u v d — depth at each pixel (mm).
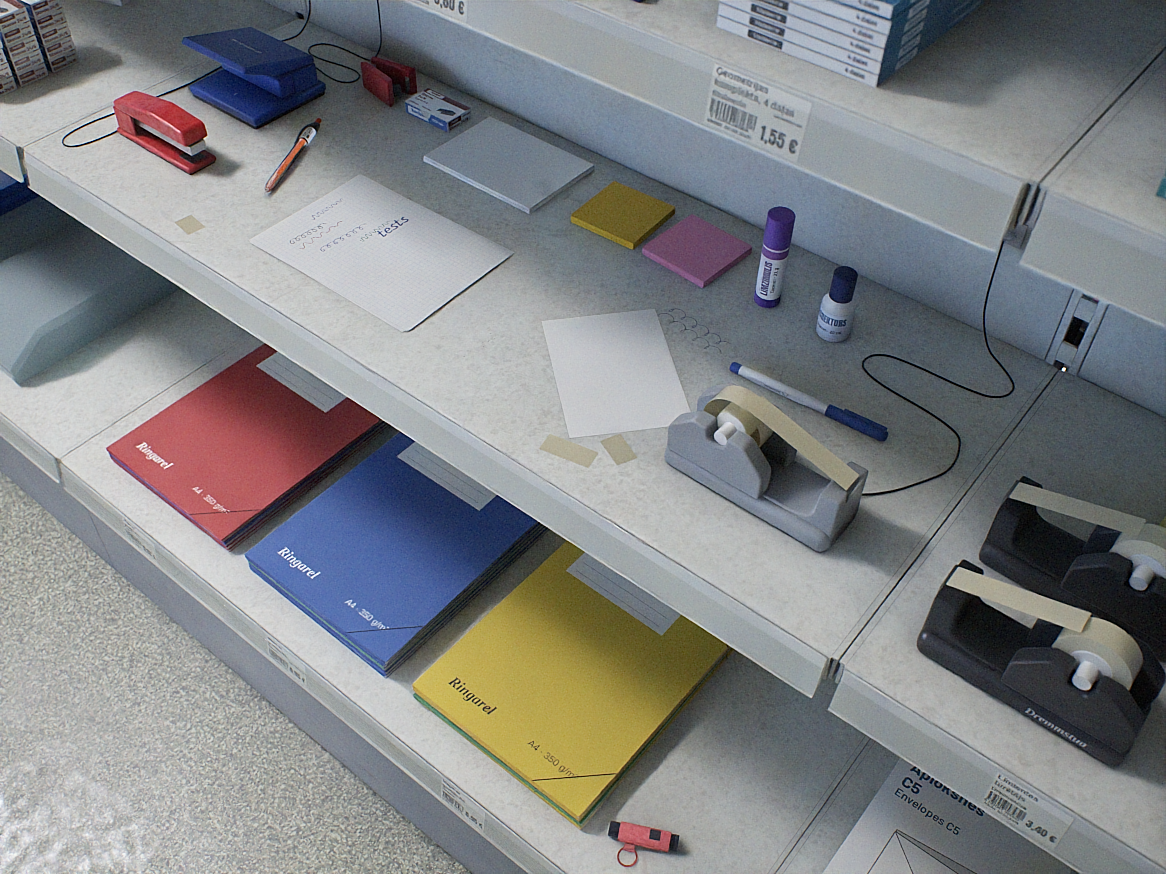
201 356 1590
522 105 1259
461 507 1369
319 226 1121
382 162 1203
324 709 1340
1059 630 753
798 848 1120
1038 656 730
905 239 1036
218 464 1417
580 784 1134
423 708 1218
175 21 1411
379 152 1217
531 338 1016
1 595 1605
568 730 1175
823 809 1149
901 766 1007
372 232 1116
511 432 936
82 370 1566
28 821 1377
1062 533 845
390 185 1175
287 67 1236
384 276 1069
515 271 1081
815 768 1180
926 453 930
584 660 1234
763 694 1240
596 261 1095
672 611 1281
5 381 1547
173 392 1540
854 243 1075
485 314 1037
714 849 1118
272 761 1441
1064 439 945
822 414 958
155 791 1409
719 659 1252
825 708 1229
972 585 761
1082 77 660
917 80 652
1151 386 959
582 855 1111
